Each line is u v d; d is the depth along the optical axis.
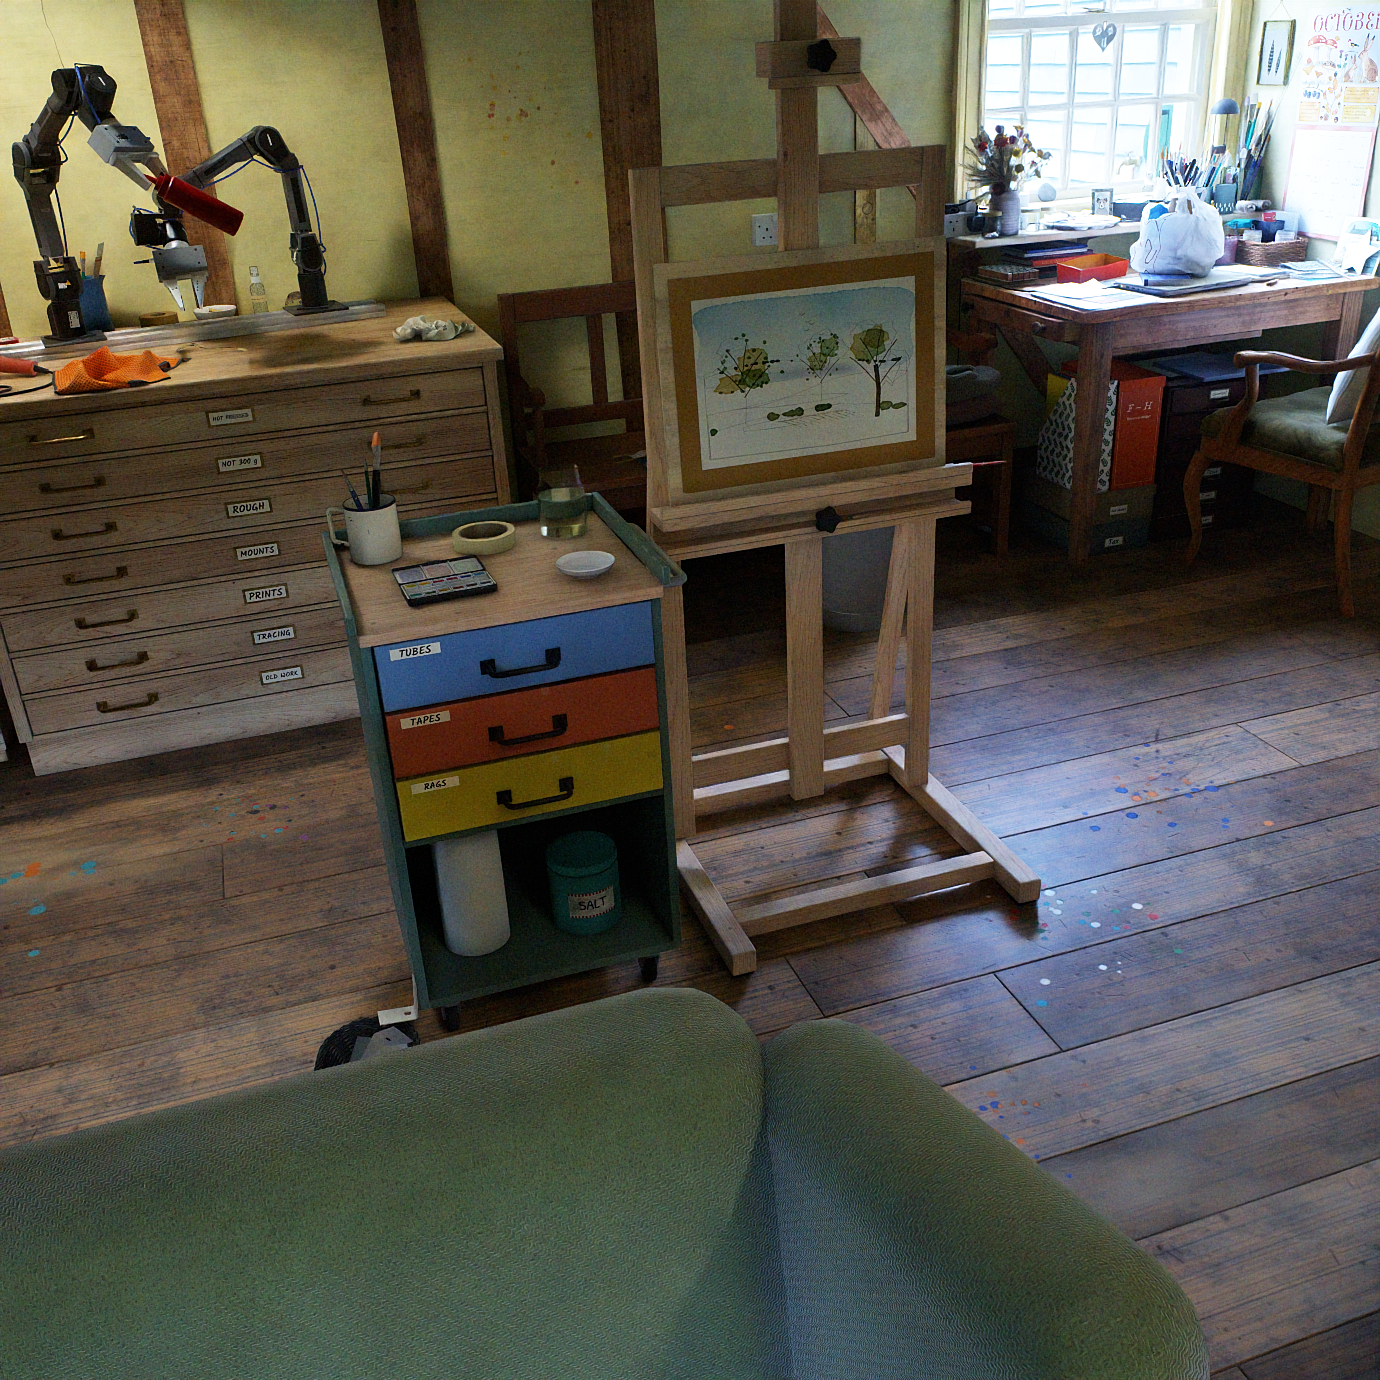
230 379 2.883
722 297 2.189
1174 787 2.821
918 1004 2.229
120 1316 0.559
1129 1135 1.943
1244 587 3.794
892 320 2.297
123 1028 2.275
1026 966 2.305
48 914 2.599
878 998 2.248
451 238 3.717
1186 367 4.045
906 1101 0.597
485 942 2.235
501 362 3.894
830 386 2.301
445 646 1.898
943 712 3.186
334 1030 2.243
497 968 2.208
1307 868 2.529
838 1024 0.672
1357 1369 1.590
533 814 2.051
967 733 3.084
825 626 3.690
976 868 2.502
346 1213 0.585
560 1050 0.651
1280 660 3.352
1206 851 2.598
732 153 3.872
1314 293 3.812
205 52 3.357
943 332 2.335
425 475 3.121
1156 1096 2.011
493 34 3.551
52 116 2.887
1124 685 3.269
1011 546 4.175
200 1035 2.248
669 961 2.368
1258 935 2.352
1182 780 2.845
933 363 2.347
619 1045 0.651
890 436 2.369
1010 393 4.475
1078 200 4.296
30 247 3.401
